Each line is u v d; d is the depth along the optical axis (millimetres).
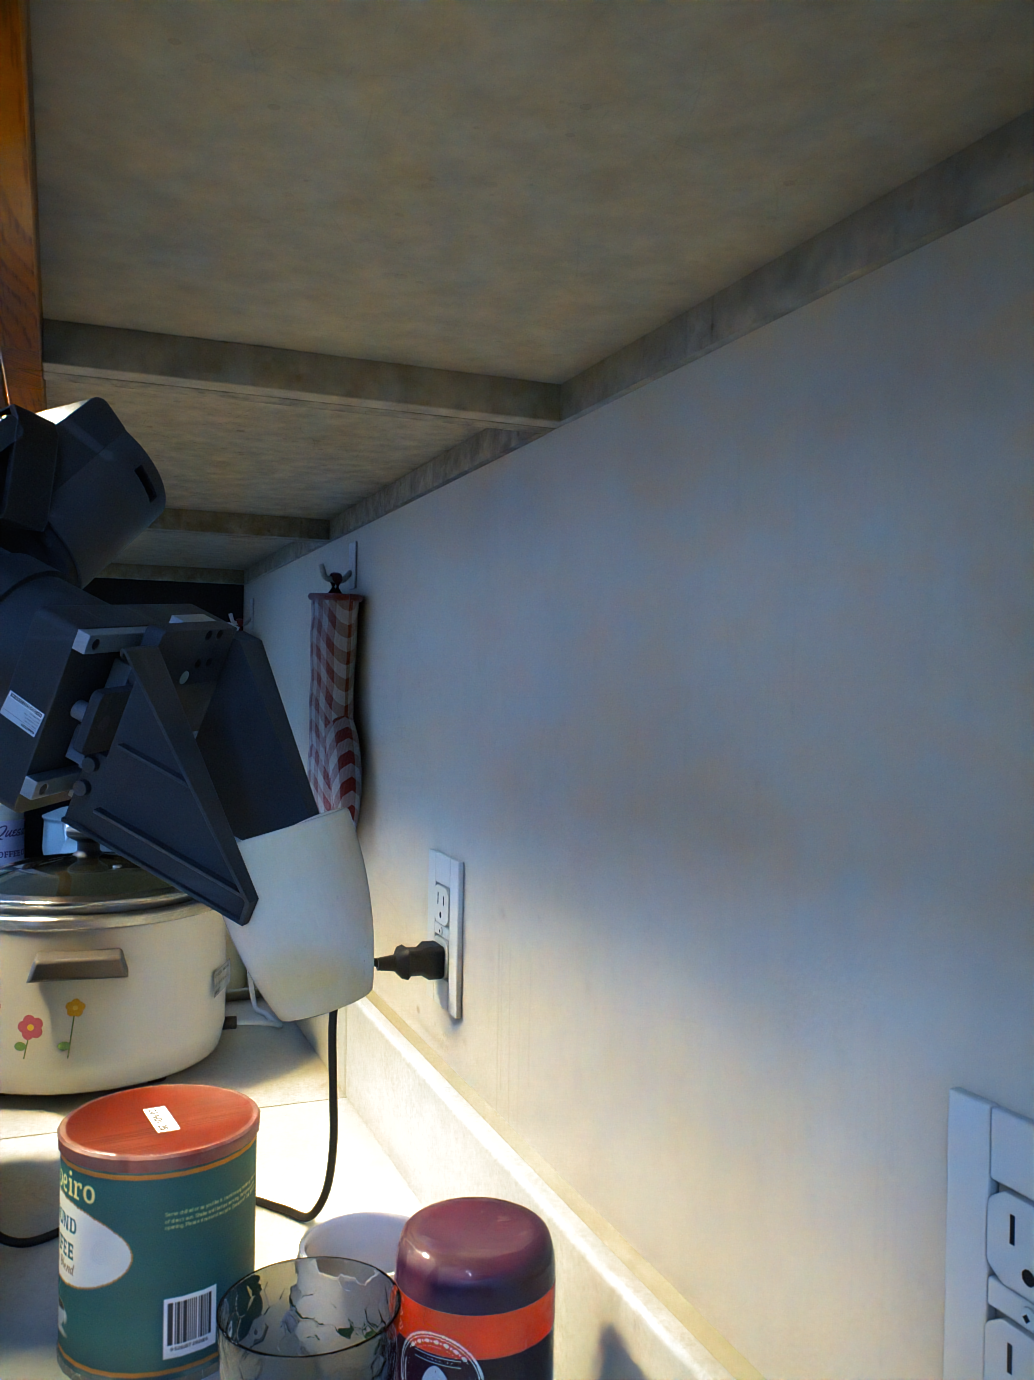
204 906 1091
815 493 441
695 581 523
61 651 379
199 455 878
